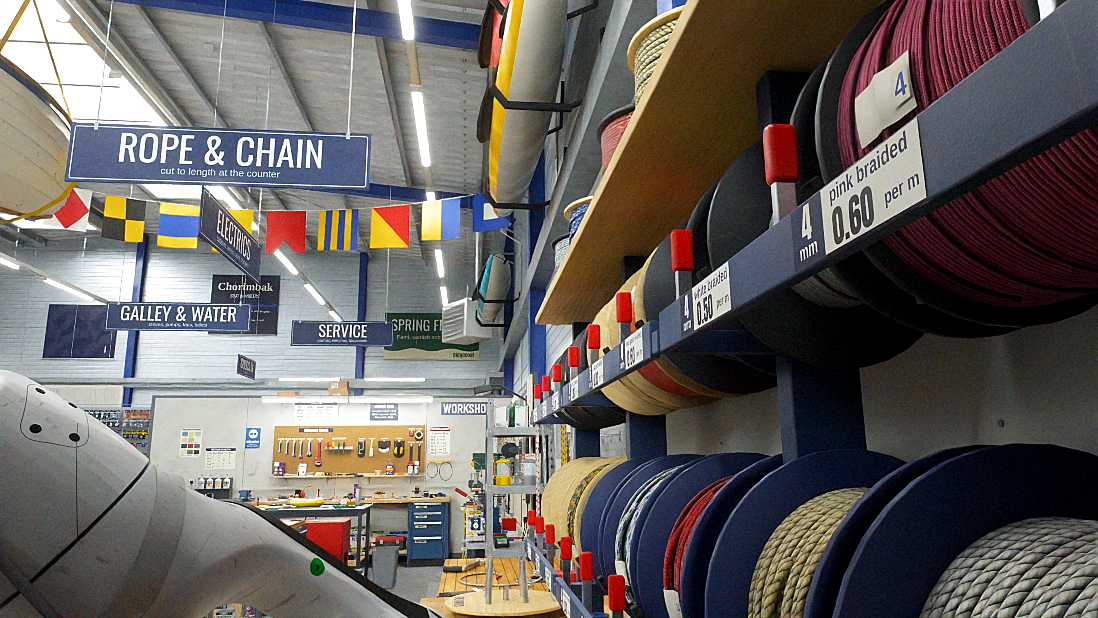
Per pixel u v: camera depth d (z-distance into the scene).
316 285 16.904
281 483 10.496
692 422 1.804
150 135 4.193
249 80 9.501
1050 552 0.412
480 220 7.234
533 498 5.015
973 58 0.373
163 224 6.893
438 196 12.452
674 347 0.721
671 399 1.247
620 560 1.124
